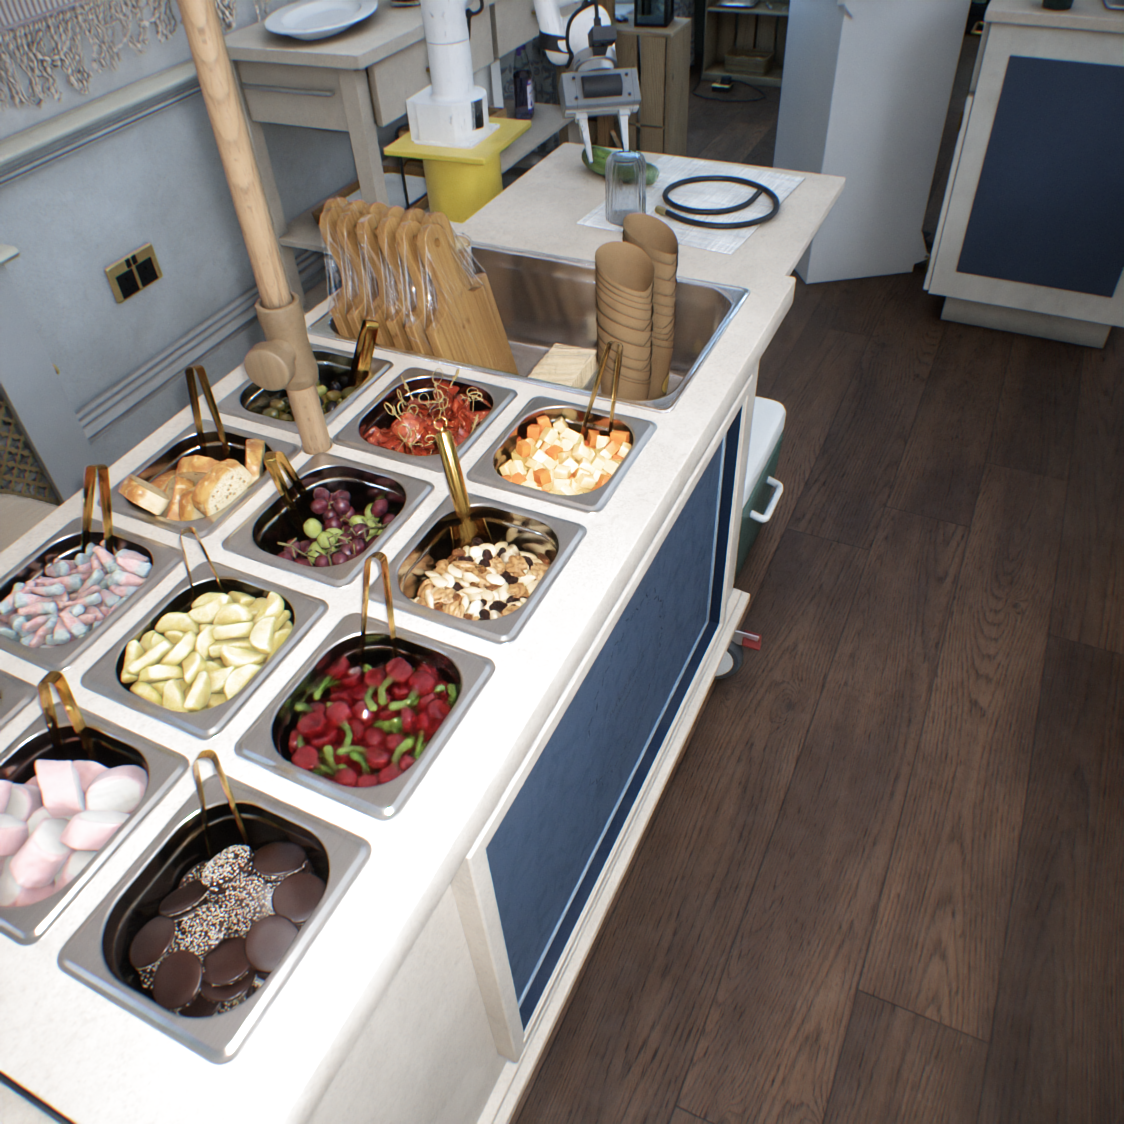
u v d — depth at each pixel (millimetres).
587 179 1632
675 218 1476
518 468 1021
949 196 2468
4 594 913
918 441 2302
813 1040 1304
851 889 1466
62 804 708
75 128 1879
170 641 853
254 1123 550
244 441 1078
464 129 1729
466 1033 943
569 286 1376
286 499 981
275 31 2027
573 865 1140
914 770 1618
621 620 1032
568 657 812
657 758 1339
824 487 2191
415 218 1195
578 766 1035
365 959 621
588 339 1422
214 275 2385
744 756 1659
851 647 1830
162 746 757
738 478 1312
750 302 1244
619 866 1330
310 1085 571
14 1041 590
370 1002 622
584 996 1367
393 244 1185
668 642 1287
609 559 893
